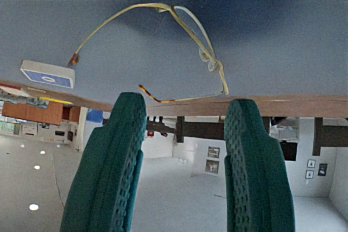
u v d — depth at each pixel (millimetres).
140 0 60
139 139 70
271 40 74
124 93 65
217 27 77
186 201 2313
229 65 124
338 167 1645
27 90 271
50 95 336
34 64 119
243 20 65
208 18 70
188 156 8529
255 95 194
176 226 1511
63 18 63
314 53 64
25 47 83
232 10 59
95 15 68
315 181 2190
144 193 2476
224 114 388
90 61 137
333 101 124
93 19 72
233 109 66
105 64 146
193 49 108
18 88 229
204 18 71
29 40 74
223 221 1628
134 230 1314
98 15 69
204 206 2133
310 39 54
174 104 335
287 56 84
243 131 52
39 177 2225
